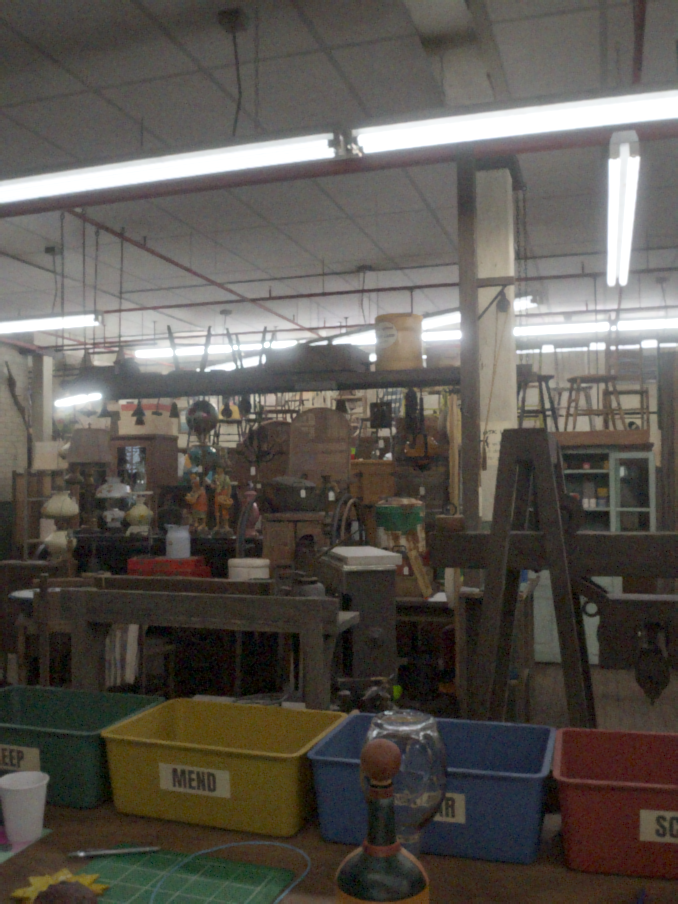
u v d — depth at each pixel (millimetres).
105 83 4139
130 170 3567
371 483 8545
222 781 1369
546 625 6599
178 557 5338
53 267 7697
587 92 3024
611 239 4600
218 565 5731
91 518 6111
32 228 6503
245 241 6960
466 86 3621
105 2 3419
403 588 4824
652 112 3016
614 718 5044
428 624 6870
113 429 7912
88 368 6161
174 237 6818
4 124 4587
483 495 4340
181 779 1394
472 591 3900
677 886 1152
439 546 2129
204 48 3817
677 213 6249
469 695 4006
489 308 4361
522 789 1226
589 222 6485
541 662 6666
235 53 3536
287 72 4062
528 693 4106
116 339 11609
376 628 3884
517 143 4046
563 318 10198
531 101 3079
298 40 3759
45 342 10564
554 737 1403
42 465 8108
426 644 5520
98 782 1466
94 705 1731
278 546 5105
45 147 4925
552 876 1195
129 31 3654
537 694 5660
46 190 3783
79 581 4520
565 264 7762
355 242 7021
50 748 1470
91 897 1022
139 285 8460
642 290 8828
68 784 1464
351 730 1533
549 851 1279
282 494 5135
